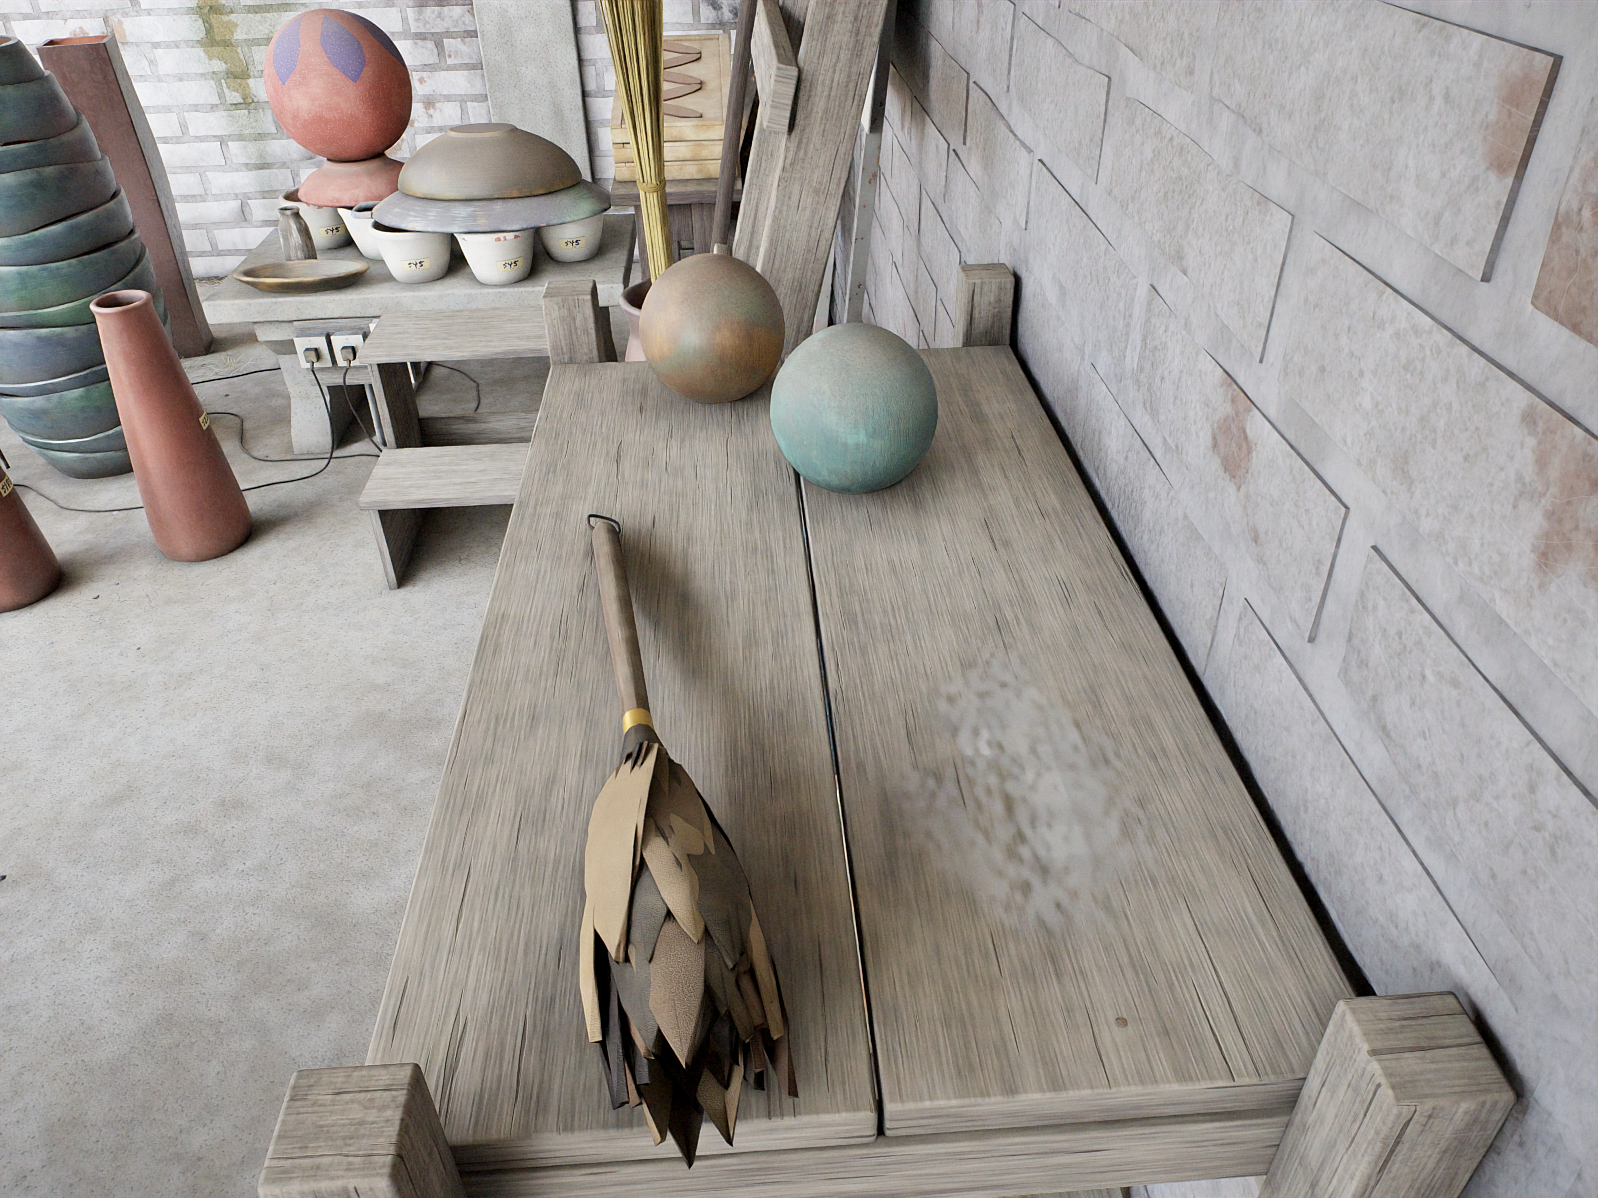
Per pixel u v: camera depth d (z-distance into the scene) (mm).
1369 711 488
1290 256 541
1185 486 684
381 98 2700
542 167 2638
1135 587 744
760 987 432
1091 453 860
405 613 2367
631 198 2194
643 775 523
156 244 3278
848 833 577
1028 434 920
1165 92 684
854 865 559
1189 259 658
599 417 958
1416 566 452
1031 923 528
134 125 3115
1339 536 509
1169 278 692
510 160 2613
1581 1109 372
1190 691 659
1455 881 438
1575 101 355
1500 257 394
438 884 553
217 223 3913
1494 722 405
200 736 2068
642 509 835
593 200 2709
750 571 767
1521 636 389
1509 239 389
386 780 1969
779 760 619
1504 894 404
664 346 913
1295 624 559
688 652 697
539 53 3647
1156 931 523
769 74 1054
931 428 806
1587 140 345
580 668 686
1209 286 631
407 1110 394
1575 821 366
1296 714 555
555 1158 457
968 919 530
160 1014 1597
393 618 2353
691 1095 437
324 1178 374
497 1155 453
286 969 1655
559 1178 461
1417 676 451
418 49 3645
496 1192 464
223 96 3687
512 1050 479
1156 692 659
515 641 709
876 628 713
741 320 901
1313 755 540
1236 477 608
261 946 1689
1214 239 622
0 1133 1456
